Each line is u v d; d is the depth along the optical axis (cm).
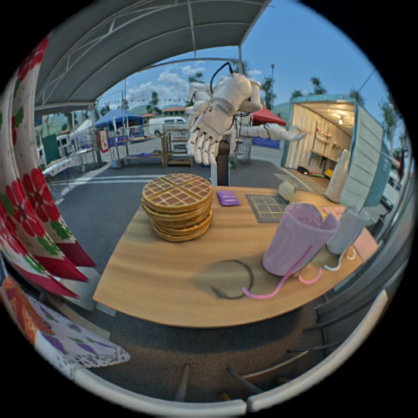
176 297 18.6
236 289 19.8
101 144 293.0
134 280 20.5
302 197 49.8
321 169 353.5
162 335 48.8
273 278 20.6
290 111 266.5
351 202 131.8
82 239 109.6
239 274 22.6
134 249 27.3
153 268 23.6
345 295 24.2
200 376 21.6
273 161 439.7
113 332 41.2
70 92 132.3
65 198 185.4
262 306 15.9
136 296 17.6
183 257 26.5
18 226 8.8
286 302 15.2
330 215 16.3
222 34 121.6
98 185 235.2
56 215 18.9
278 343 34.2
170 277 22.1
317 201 46.8
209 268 24.2
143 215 38.4
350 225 16.1
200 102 22.0
